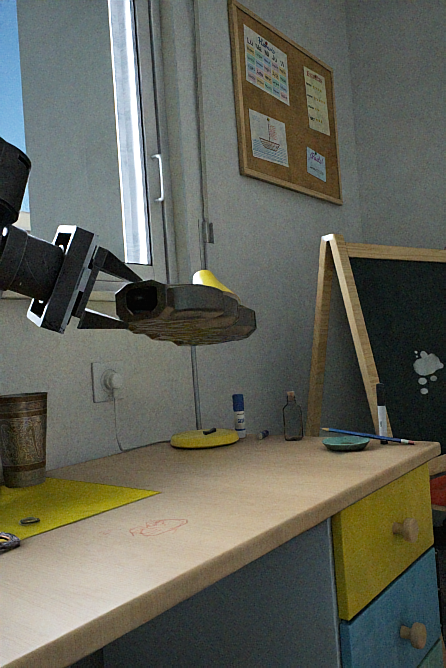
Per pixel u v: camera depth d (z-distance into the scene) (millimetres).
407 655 970
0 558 619
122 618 478
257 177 1740
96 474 1026
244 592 927
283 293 1844
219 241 1604
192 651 997
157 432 1369
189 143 1532
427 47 2160
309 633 857
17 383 1092
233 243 1654
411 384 1488
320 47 2160
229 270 1631
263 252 1771
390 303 1527
